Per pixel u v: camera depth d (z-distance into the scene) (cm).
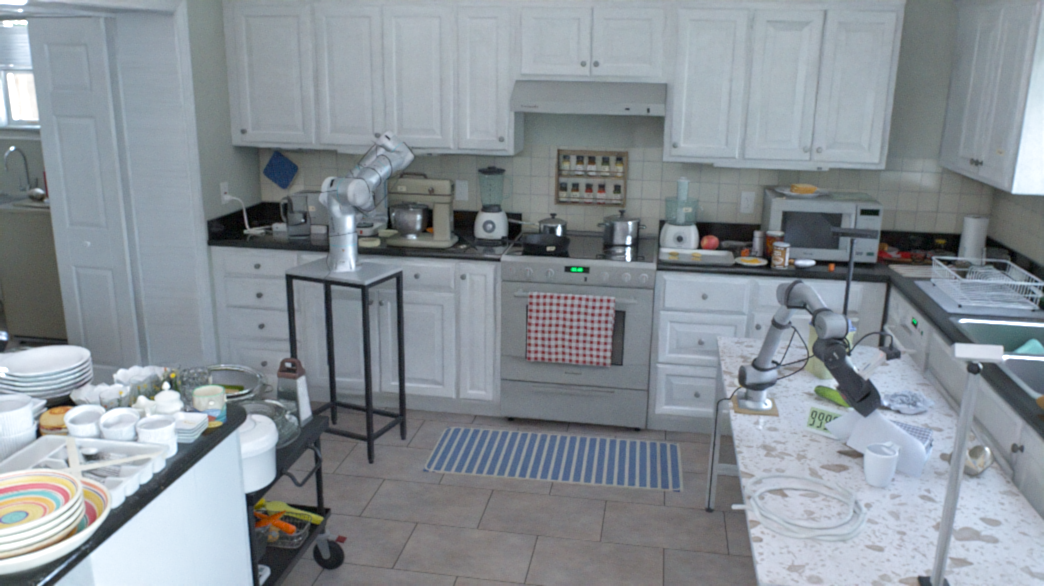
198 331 438.9
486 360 433.0
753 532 198.9
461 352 434.1
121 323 430.8
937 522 204.3
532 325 413.8
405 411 417.7
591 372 422.7
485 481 381.2
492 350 431.1
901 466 228.6
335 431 399.2
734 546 333.0
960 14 409.2
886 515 207.2
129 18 400.2
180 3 399.1
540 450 411.2
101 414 205.9
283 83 443.2
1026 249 389.0
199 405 215.6
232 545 233.1
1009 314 328.9
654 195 459.4
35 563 149.7
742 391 284.7
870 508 210.4
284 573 271.0
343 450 408.6
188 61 408.5
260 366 455.4
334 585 303.8
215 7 432.9
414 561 319.4
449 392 441.2
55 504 162.8
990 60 362.3
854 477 226.3
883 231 443.5
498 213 448.9
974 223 408.6
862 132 403.6
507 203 473.8
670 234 432.5
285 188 488.9
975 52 381.5
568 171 459.2
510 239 451.9
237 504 234.7
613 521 349.9
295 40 436.6
